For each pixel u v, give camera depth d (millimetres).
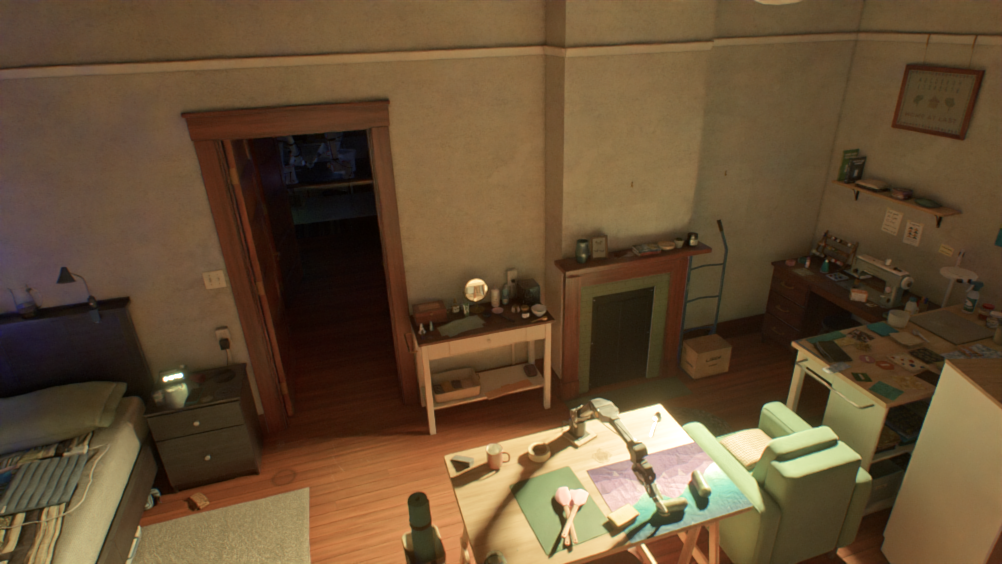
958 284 3828
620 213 3882
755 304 5070
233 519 3393
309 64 3224
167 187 3266
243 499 3538
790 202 4719
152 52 2990
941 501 2625
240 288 3602
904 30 3917
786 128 4407
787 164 4551
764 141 4393
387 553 3153
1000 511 2295
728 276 4838
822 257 4772
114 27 2901
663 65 3544
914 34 3832
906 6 3878
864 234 4466
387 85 3402
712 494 2501
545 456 2708
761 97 4226
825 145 4591
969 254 3731
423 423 4150
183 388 3547
